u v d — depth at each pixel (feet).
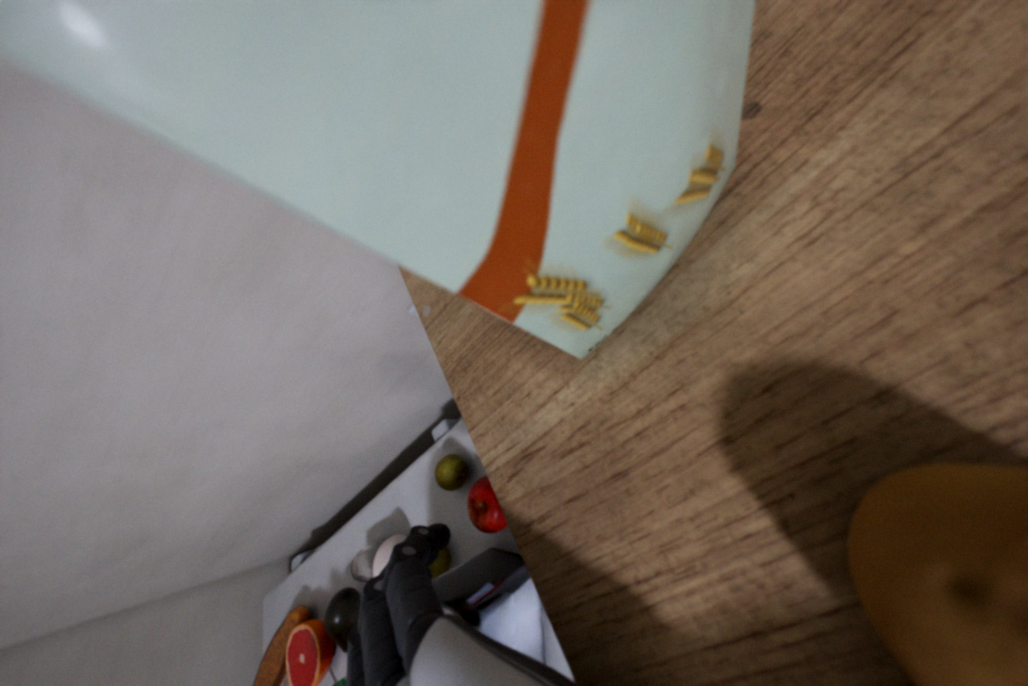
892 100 0.364
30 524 1.262
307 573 2.355
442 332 0.778
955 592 0.183
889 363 0.319
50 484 1.162
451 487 1.509
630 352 0.482
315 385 1.436
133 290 0.824
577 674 0.425
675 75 0.204
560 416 0.529
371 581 0.593
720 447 0.387
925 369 0.304
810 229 0.383
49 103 0.553
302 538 2.967
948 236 0.314
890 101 0.365
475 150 0.172
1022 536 0.174
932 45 0.354
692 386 0.421
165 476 1.423
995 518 0.184
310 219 0.166
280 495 2.093
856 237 0.356
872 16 0.394
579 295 0.337
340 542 2.186
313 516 2.670
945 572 0.188
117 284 0.798
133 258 0.774
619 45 0.170
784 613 0.323
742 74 0.297
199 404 1.207
